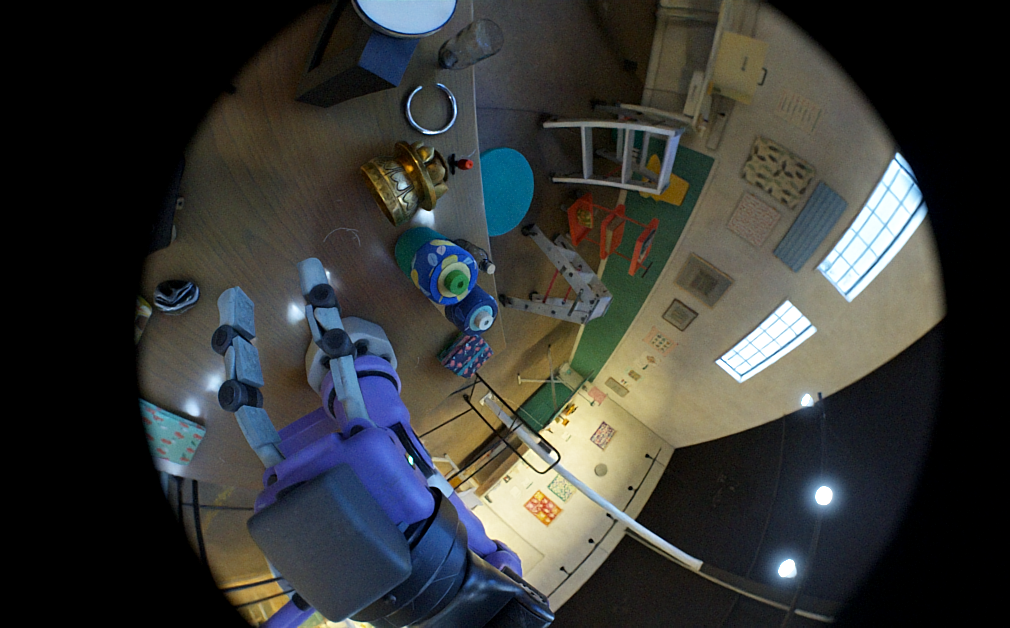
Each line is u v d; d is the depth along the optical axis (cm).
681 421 378.6
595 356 472.6
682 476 336.2
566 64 55.6
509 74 49.0
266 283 10.0
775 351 171.9
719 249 165.1
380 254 21.3
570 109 84.7
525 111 70.9
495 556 15.7
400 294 27.6
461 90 13.2
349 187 13.1
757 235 122.2
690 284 216.9
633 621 110.5
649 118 68.0
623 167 90.4
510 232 130.6
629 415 514.2
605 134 121.2
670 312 264.1
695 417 339.2
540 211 137.9
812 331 113.6
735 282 170.2
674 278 230.5
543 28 31.6
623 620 121.1
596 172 150.9
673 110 100.7
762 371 188.3
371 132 10.7
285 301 12.9
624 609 141.0
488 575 5.3
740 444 240.6
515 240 139.5
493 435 442.5
